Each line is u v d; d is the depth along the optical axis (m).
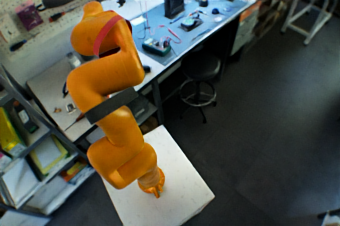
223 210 1.398
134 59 0.386
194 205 0.747
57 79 1.006
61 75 1.024
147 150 0.562
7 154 0.820
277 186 1.477
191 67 1.419
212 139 1.748
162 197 0.769
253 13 1.681
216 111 1.929
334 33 2.782
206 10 1.379
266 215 1.356
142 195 0.776
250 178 1.528
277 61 2.351
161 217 0.725
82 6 1.017
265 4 2.135
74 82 0.365
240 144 1.709
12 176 1.091
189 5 1.435
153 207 0.748
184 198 0.764
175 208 0.743
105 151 0.448
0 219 0.921
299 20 2.980
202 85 2.144
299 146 1.668
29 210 1.191
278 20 2.961
